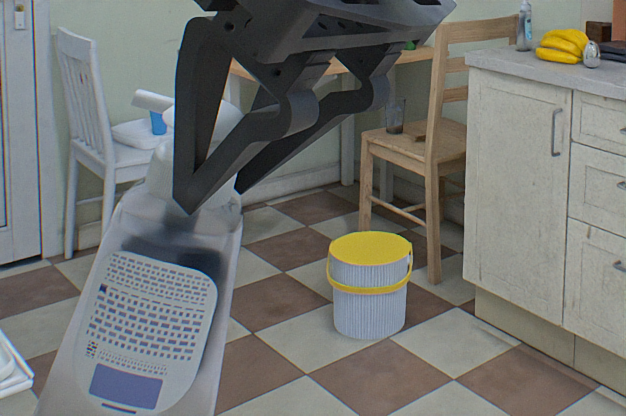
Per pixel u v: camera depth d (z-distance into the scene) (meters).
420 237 3.387
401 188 3.800
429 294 2.902
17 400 2.240
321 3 0.250
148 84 3.316
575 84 2.282
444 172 3.007
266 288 2.914
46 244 3.102
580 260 2.333
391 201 3.771
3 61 2.936
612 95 2.195
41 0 3.000
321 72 0.291
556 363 2.490
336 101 0.346
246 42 0.247
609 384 2.368
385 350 2.536
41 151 3.055
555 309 2.412
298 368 2.427
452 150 3.056
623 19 2.629
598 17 2.939
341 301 2.607
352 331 2.600
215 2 0.253
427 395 2.313
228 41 0.285
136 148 2.979
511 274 2.537
